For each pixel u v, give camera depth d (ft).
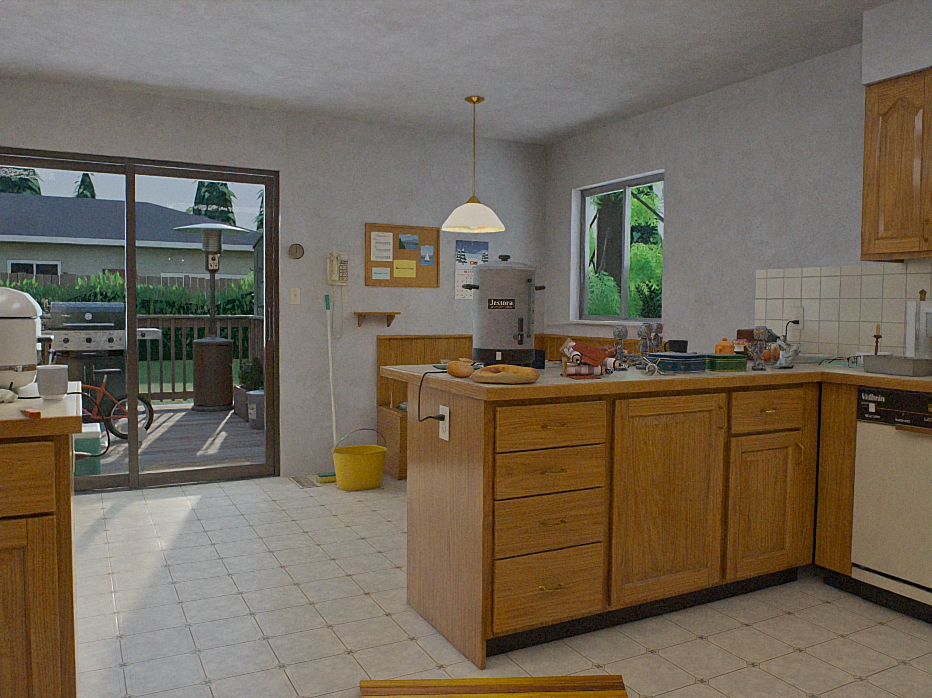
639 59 12.454
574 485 8.102
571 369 8.700
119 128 14.549
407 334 17.672
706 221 14.394
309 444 16.687
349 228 16.868
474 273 8.730
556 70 13.101
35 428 5.171
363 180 16.965
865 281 11.453
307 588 9.962
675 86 13.943
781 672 7.738
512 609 7.806
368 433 17.336
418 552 9.125
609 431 8.378
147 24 11.049
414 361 17.728
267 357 16.286
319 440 16.791
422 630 8.708
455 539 8.219
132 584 9.994
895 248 9.966
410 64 12.859
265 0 10.167
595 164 17.440
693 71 13.039
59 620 5.375
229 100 15.208
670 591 8.854
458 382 7.980
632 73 13.208
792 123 12.610
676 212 15.112
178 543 11.755
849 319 11.706
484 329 8.576
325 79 13.754
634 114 16.015
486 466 7.648
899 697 7.220
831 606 9.484
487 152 18.430
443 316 18.093
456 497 8.181
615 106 15.399
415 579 9.220
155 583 10.047
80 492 14.758
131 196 14.841
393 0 10.147
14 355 6.205
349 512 13.675
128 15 10.699
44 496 5.232
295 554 11.322
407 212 17.512
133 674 7.547
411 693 7.021
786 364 10.204
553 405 7.917
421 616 9.076
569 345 8.975
